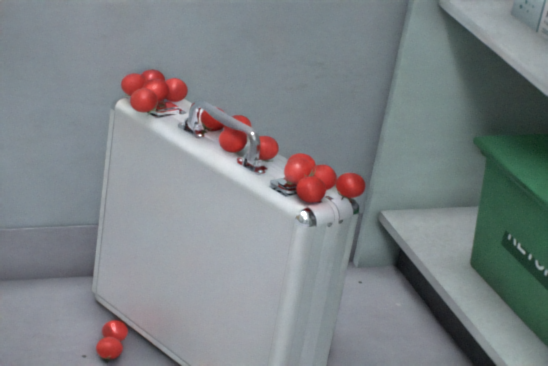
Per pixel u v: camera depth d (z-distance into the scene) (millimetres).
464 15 2028
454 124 2231
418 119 2205
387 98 2194
